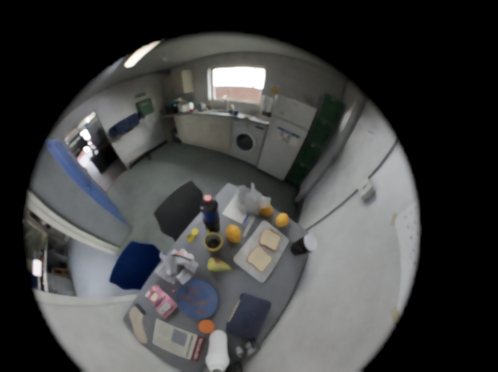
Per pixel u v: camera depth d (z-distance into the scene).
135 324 0.372
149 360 0.246
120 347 0.193
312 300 0.321
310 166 1.288
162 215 0.649
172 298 0.469
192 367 0.292
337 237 0.366
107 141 1.709
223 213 0.652
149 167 1.995
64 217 0.330
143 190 1.703
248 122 1.226
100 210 0.781
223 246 0.581
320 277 0.362
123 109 0.775
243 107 1.301
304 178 1.539
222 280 0.514
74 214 0.454
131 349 0.238
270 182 1.764
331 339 0.109
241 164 1.942
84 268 1.043
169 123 2.048
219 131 1.611
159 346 0.335
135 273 0.621
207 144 2.033
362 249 0.183
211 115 1.317
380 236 0.105
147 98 0.925
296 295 0.452
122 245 1.293
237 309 0.397
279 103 0.674
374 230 0.139
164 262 0.523
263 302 0.406
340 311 0.156
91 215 0.682
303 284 0.456
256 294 0.485
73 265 0.995
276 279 0.511
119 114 0.801
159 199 1.603
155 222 1.443
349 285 0.181
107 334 0.199
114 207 1.336
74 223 0.478
